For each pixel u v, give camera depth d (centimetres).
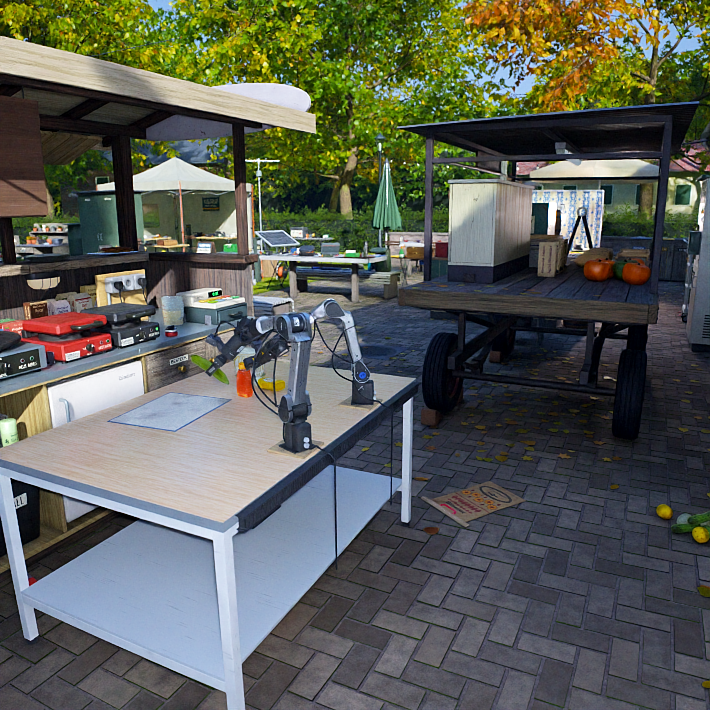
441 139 456.7
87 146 367.2
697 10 2371.0
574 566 254.5
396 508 307.4
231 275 349.5
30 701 181.2
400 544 274.3
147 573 212.5
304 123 319.6
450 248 406.5
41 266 300.6
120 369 263.9
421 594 236.9
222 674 164.9
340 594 237.6
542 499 315.3
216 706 181.6
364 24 2240.4
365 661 201.0
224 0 1899.5
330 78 2099.6
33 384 222.9
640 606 226.2
